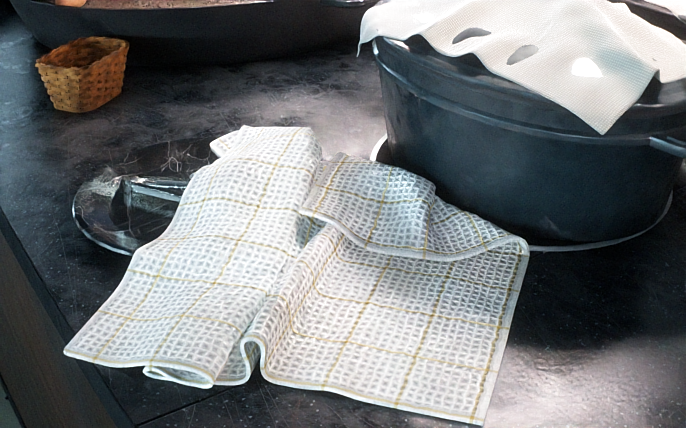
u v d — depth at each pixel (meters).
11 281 1.067
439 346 0.615
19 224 0.767
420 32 0.729
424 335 0.626
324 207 0.741
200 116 0.972
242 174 0.767
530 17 0.735
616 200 0.704
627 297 0.666
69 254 0.724
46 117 0.980
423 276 0.691
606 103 0.643
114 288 0.681
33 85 1.073
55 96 0.986
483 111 0.696
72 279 0.691
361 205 0.763
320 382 0.578
